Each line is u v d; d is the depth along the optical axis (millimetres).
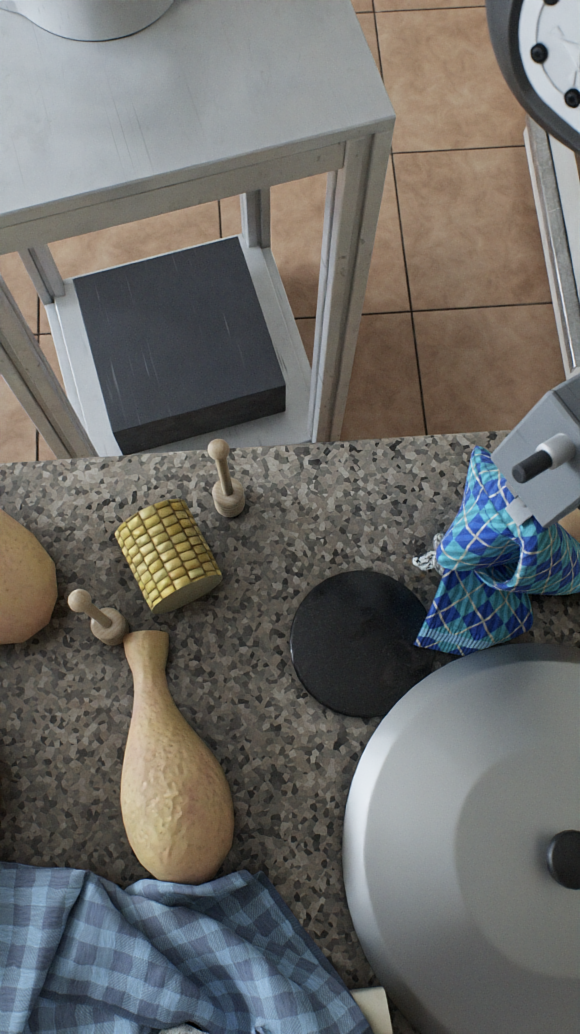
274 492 631
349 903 547
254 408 1408
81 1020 516
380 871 542
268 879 553
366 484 634
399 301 1685
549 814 537
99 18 739
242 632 603
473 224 1734
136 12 746
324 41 758
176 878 523
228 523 625
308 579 614
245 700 590
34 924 523
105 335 1382
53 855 562
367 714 582
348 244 897
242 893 548
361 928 541
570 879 505
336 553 619
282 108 738
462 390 1634
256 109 737
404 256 1713
